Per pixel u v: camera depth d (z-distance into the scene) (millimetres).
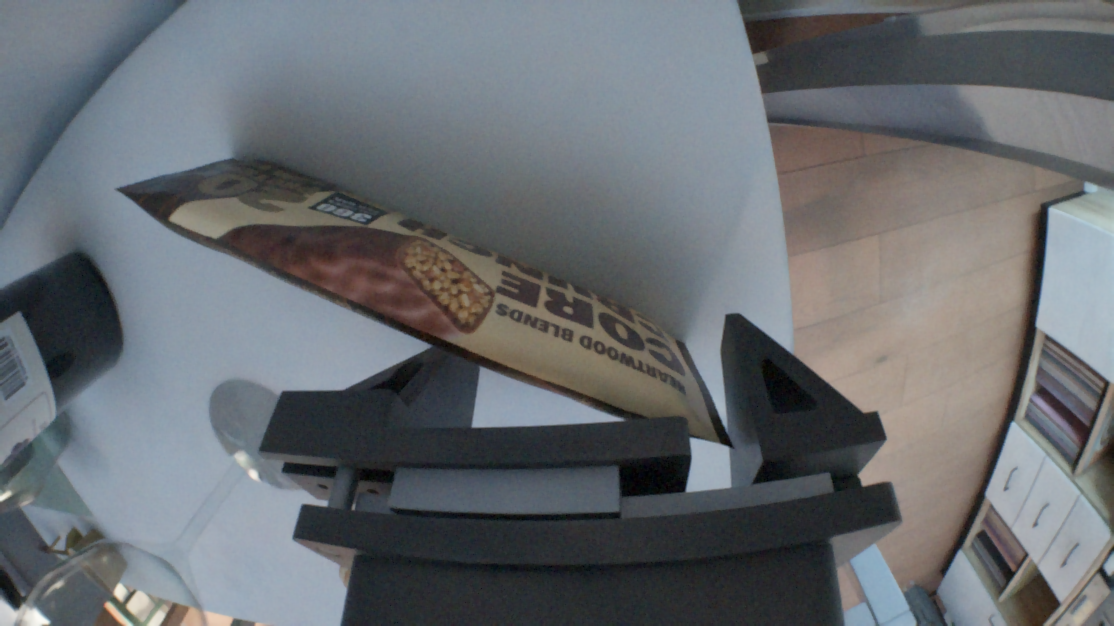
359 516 69
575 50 128
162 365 182
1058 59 65
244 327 170
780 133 841
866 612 260
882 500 54
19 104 95
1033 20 70
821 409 93
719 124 136
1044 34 68
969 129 159
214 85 130
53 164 136
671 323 164
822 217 906
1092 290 621
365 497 80
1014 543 999
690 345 167
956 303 971
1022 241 880
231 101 133
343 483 79
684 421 73
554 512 68
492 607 59
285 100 134
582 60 130
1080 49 54
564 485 71
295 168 144
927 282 952
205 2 115
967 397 1098
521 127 139
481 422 184
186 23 118
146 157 140
